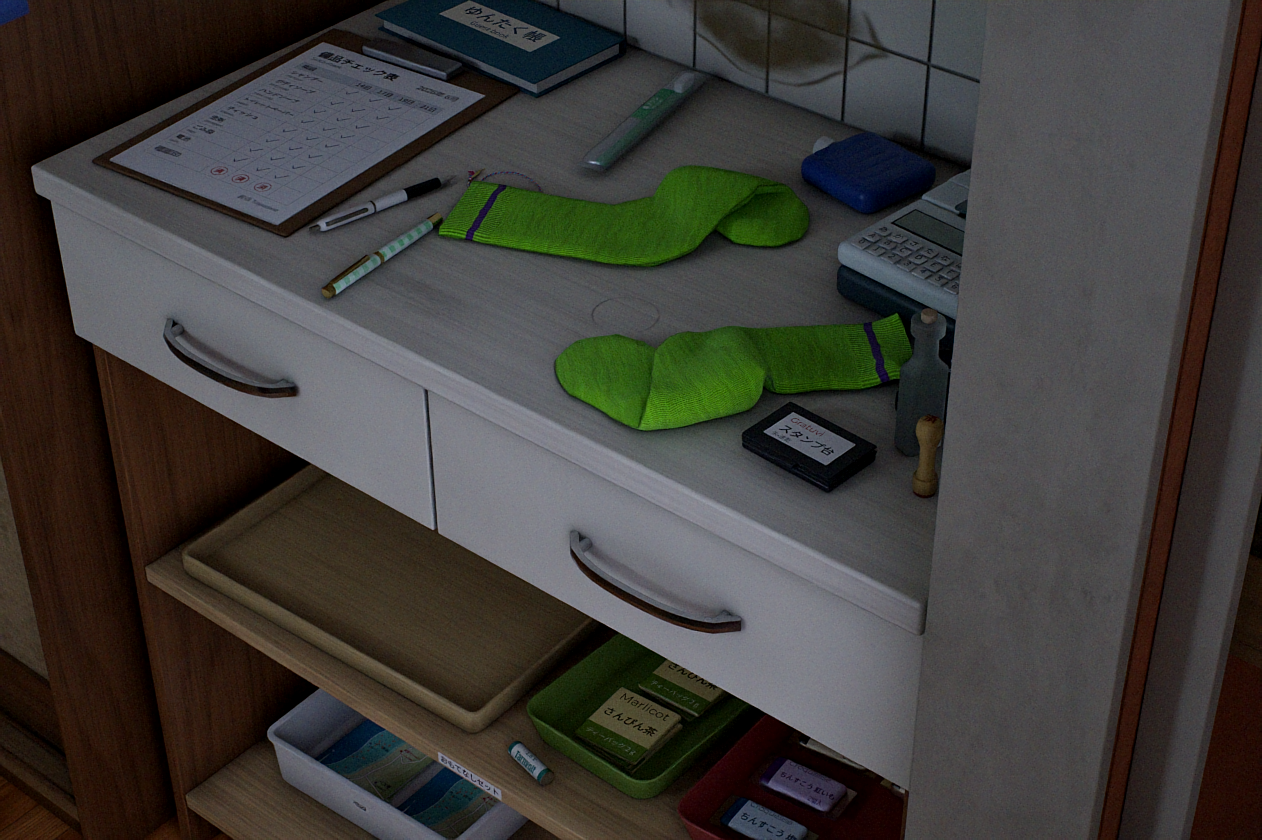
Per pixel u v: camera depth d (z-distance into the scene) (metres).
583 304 1.643
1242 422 1.107
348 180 1.790
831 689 1.471
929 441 1.417
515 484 1.600
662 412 1.494
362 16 2.058
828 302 1.644
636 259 1.682
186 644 2.189
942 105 1.795
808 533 1.416
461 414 1.604
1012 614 1.223
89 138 1.917
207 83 2.003
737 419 1.521
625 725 1.887
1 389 1.946
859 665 1.441
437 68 1.937
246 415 1.804
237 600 2.047
